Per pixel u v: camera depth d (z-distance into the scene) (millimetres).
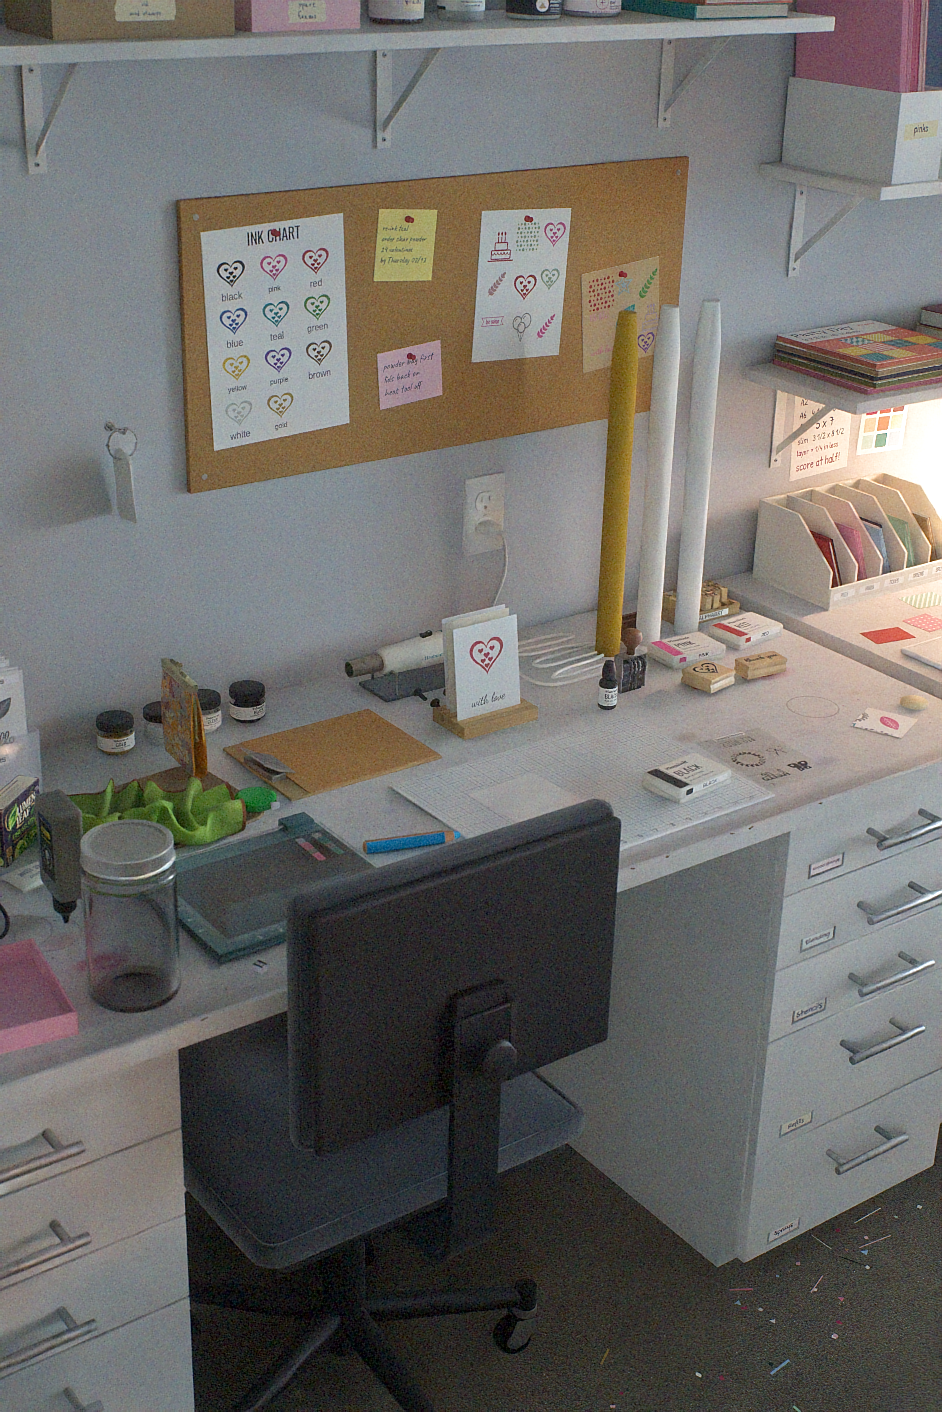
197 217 2258
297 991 1857
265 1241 2026
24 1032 1800
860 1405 2446
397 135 2395
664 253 2707
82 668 2397
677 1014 2603
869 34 2584
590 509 2812
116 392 2290
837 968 2494
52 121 2072
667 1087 2660
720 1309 2601
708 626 2838
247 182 2295
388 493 2583
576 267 2622
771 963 2419
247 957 1964
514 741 2455
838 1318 2591
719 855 2240
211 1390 2441
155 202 2234
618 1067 2748
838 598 2913
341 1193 2088
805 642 2790
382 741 2431
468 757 2409
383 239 2421
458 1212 2057
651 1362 2506
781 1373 2494
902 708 2583
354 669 2533
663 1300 2614
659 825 2246
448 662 2468
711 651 2706
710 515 2966
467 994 1949
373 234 2411
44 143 2126
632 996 2680
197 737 2299
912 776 2411
